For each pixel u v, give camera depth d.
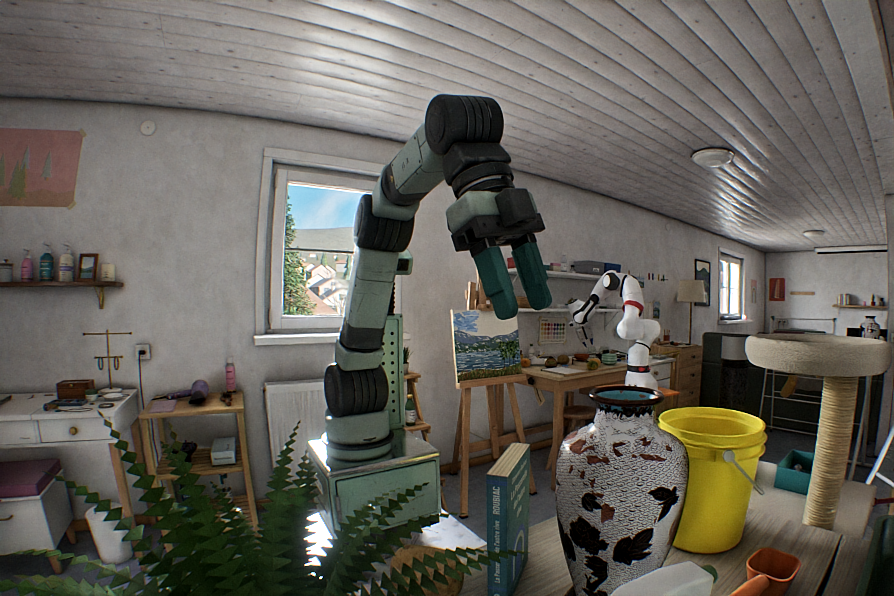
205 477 1.758
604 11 1.186
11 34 0.692
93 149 1.325
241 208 1.863
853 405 0.741
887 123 1.449
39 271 1.204
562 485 0.377
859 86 1.227
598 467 0.346
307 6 1.080
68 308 1.312
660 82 1.641
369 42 1.348
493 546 0.435
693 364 3.868
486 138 0.433
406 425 2.118
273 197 2.017
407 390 2.383
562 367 2.742
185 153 1.641
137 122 1.454
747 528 0.586
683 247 4.662
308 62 1.429
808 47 1.183
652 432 0.372
